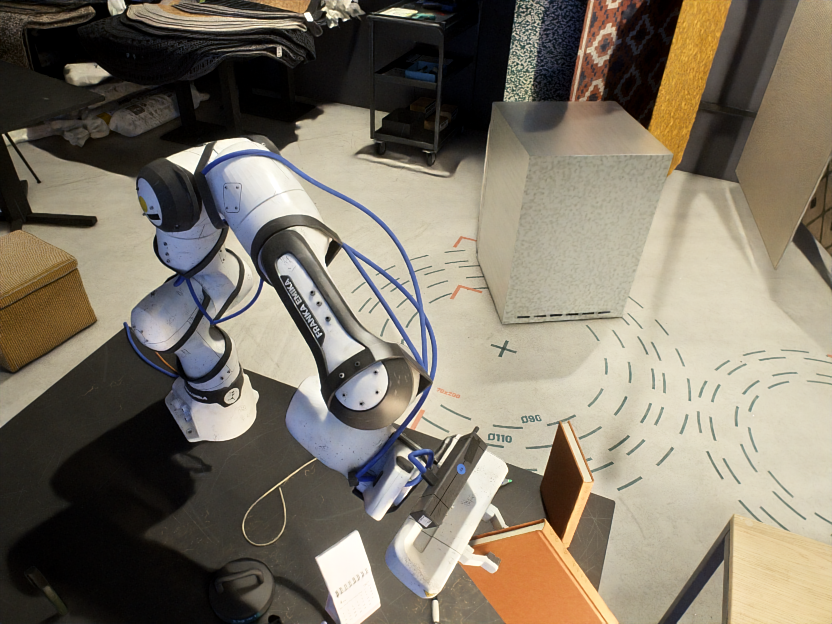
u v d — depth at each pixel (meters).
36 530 1.094
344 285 3.004
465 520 0.711
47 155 4.085
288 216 0.722
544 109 2.667
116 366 1.442
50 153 4.112
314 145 4.325
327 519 1.141
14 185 3.229
